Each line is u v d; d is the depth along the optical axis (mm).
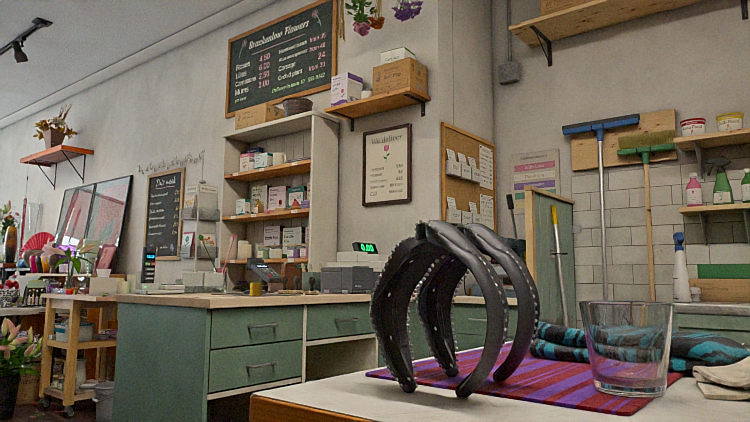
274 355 1945
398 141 3004
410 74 2791
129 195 4857
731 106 2608
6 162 6951
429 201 2847
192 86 4391
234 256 3642
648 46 2871
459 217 2873
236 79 4004
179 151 4414
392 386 551
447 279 634
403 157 2971
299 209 3131
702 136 2471
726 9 2663
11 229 5974
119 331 2073
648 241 2690
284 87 3654
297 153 3486
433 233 502
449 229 506
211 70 4244
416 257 537
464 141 3046
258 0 3804
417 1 2873
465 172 2959
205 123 4221
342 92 3101
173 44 4537
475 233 562
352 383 565
